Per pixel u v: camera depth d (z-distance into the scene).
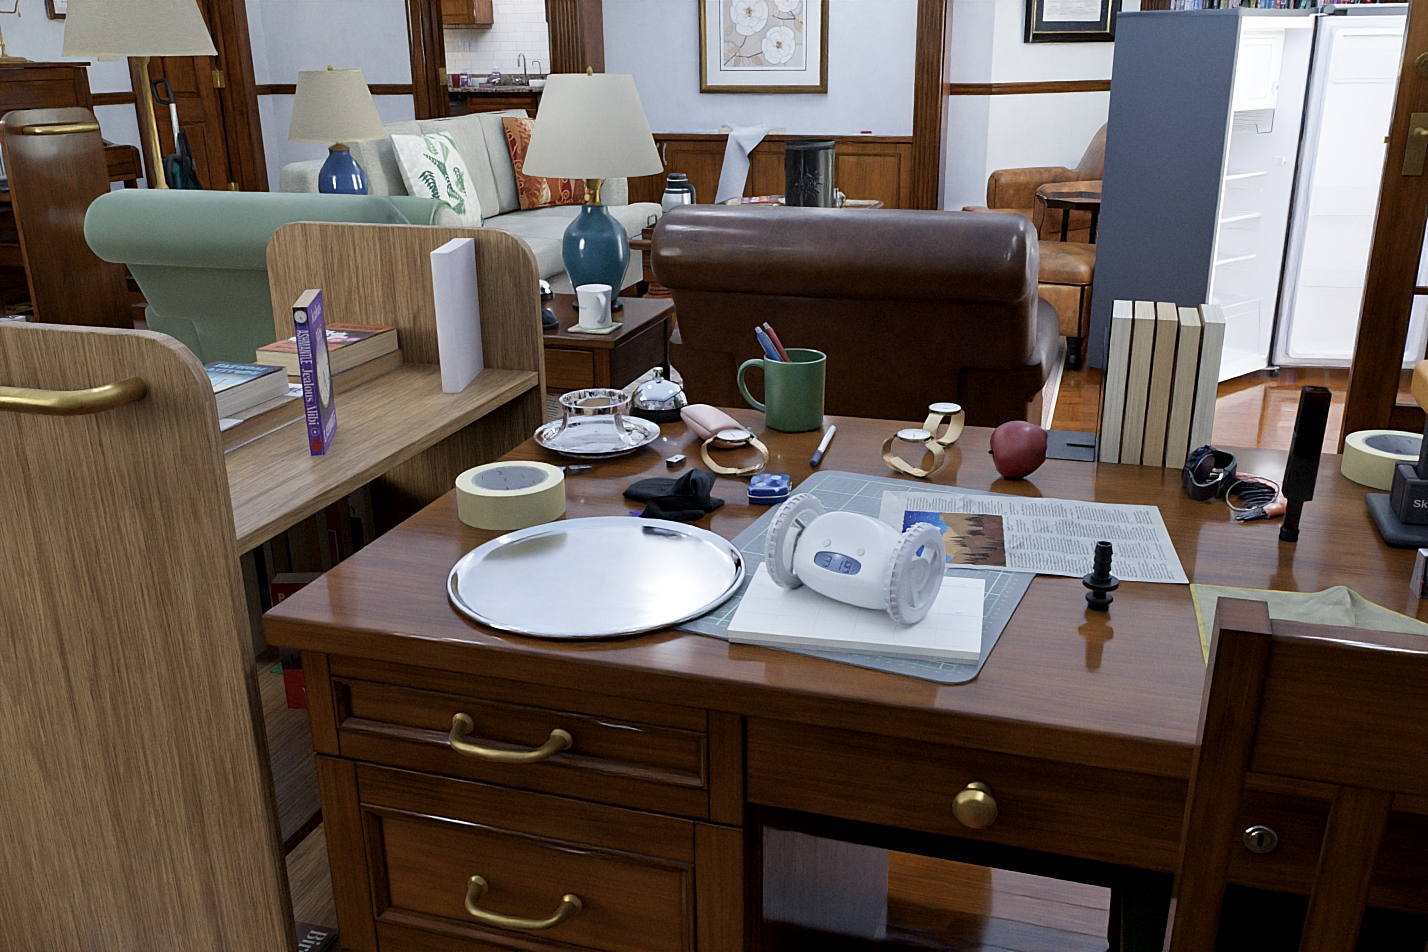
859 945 1.694
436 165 5.109
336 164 4.422
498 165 5.987
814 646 1.039
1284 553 1.230
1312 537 1.269
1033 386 2.709
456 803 1.152
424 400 1.646
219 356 3.327
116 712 1.283
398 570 1.213
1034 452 1.416
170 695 1.252
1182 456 1.471
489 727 1.121
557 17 7.075
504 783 1.127
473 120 5.807
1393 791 0.750
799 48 7.066
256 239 2.930
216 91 7.945
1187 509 1.348
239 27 7.818
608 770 1.085
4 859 1.413
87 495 1.199
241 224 2.941
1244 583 1.163
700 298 2.776
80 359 1.148
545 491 1.318
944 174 7.027
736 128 7.007
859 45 6.986
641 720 1.060
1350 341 4.723
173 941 1.371
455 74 11.001
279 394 1.564
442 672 1.107
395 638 1.085
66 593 1.250
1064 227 5.404
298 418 1.566
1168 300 4.541
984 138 6.946
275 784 1.404
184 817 1.303
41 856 1.392
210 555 1.177
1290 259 4.660
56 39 6.513
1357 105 4.456
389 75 7.890
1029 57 6.914
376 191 5.024
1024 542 1.257
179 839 1.316
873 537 1.053
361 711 1.160
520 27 10.700
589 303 2.914
